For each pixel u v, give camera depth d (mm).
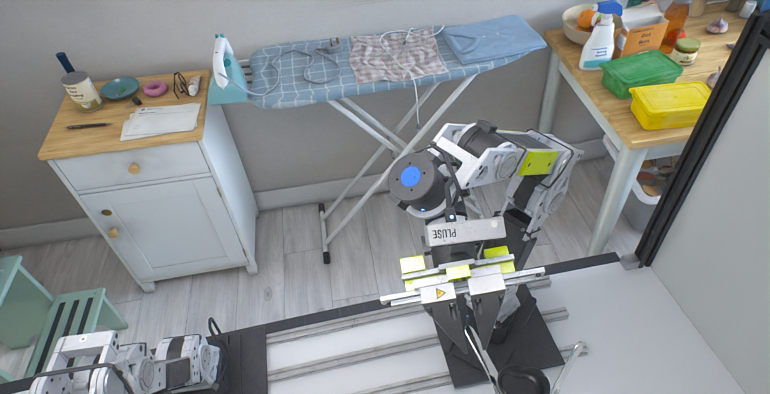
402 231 2344
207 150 1725
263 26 1861
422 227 2353
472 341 627
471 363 1047
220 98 1608
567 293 1190
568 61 1868
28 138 2045
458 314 624
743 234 941
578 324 1135
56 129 1710
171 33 1832
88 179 1731
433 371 1079
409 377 1073
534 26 2033
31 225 2346
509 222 905
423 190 597
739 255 960
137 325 2093
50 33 1780
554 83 2118
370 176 2439
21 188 2205
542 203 853
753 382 996
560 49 1925
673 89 1596
